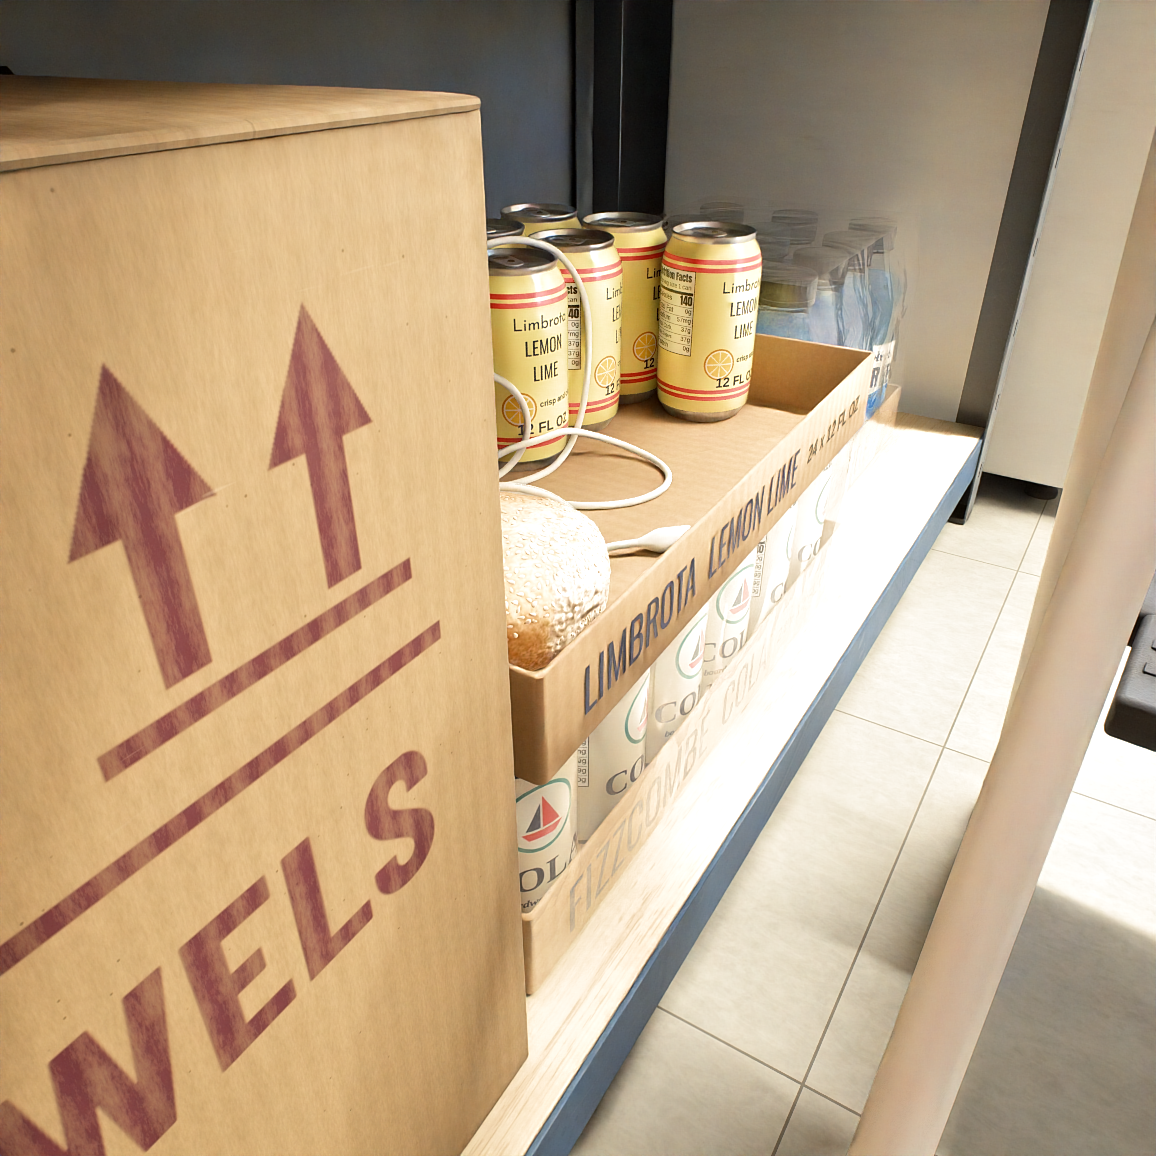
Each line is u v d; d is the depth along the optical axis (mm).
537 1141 363
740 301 594
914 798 657
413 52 811
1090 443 399
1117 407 381
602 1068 407
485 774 287
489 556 254
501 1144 360
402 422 208
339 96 191
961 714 735
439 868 279
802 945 554
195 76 646
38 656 149
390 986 273
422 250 198
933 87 904
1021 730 215
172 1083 203
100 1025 181
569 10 980
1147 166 322
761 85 986
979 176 918
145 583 162
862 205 987
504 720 288
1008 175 904
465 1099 343
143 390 151
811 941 556
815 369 644
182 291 152
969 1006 217
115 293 143
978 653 805
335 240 177
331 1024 251
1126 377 370
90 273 138
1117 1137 459
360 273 185
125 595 159
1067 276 917
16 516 139
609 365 599
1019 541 975
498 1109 372
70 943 170
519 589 367
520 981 358
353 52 756
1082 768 683
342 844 233
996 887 215
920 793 661
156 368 152
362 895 247
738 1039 503
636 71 1122
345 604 209
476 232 212
